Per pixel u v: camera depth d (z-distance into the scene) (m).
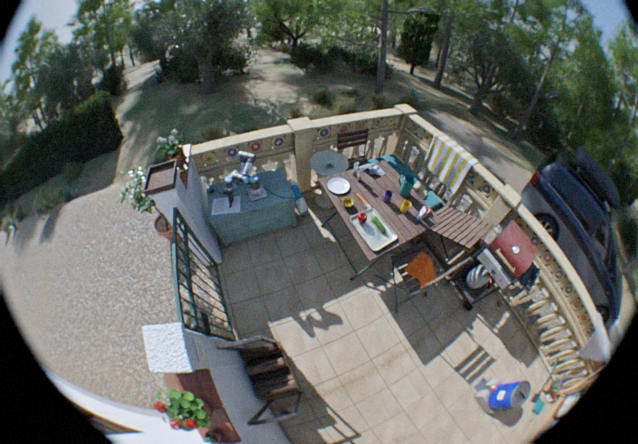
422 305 1.732
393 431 0.712
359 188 1.960
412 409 0.880
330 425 0.824
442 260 1.827
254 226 2.137
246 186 2.165
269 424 0.689
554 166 2.187
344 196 1.876
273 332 1.517
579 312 0.549
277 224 2.282
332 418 0.885
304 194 2.840
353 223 1.655
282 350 1.317
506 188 1.664
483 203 1.903
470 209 2.129
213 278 1.842
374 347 1.436
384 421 0.823
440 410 0.795
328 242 2.311
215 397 0.489
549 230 2.202
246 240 2.245
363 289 1.899
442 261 1.828
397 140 3.044
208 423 0.287
